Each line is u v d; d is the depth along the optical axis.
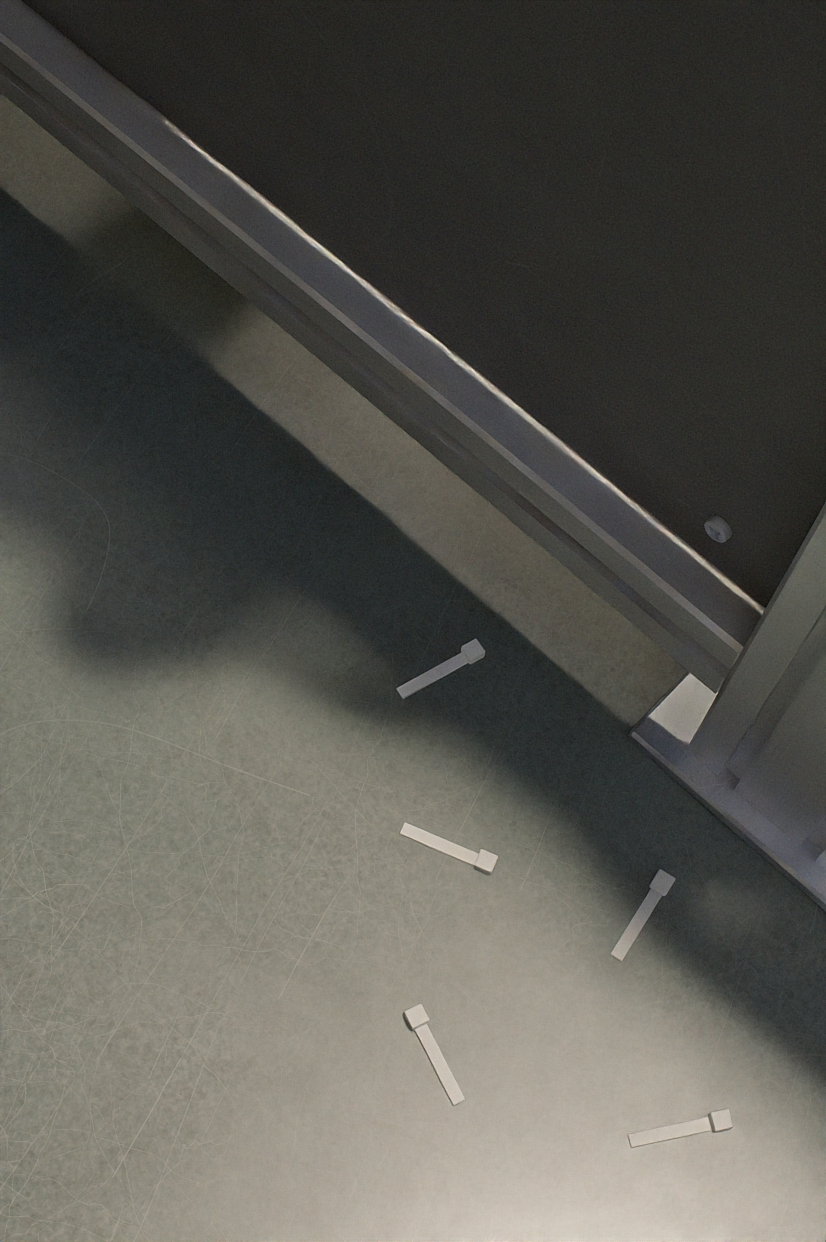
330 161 0.616
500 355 0.624
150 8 0.632
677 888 0.674
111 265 0.773
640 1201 0.626
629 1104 0.640
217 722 0.690
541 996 0.654
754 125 0.451
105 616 0.705
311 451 0.741
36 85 0.700
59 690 0.691
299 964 0.654
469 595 0.719
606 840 0.680
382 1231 0.617
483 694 0.702
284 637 0.706
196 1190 0.619
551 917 0.667
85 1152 0.622
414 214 0.600
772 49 0.428
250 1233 0.614
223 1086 0.634
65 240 0.777
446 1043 0.645
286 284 0.663
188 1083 0.634
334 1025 0.645
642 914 0.668
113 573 0.713
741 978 0.661
